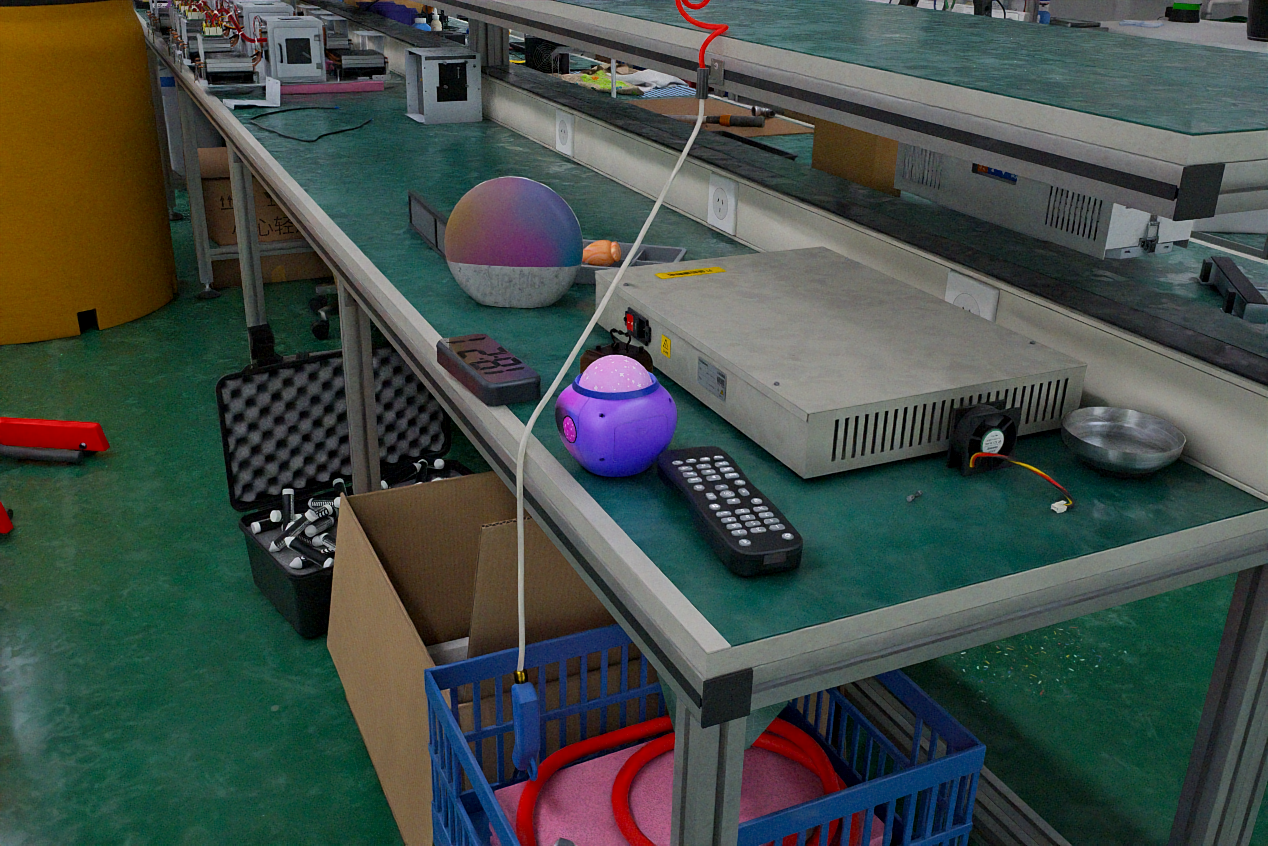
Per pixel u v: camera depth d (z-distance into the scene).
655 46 1.594
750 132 2.784
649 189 2.144
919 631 0.934
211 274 4.096
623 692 1.420
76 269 3.673
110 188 3.698
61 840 1.752
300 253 4.311
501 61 3.028
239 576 2.443
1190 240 1.963
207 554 2.521
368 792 1.863
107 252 3.738
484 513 2.035
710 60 1.467
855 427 1.198
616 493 1.068
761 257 1.532
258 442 2.353
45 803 1.822
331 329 3.852
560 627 1.413
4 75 3.378
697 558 0.965
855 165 2.207
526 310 1.541
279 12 3.518
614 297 1.420
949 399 1.131
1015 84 1.083
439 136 2.659
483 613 1.335
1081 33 1.575
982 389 1.145
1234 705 1.192
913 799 1.175
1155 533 1.024
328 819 1.806
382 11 4.337
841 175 2.252
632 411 1.057
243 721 2.015
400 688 1.610
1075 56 1.313
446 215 1.995
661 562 0.958
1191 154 0.867
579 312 1.539
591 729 1.517
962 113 1.075
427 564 2.022
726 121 2.825
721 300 1.360
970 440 1.124
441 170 2.325
